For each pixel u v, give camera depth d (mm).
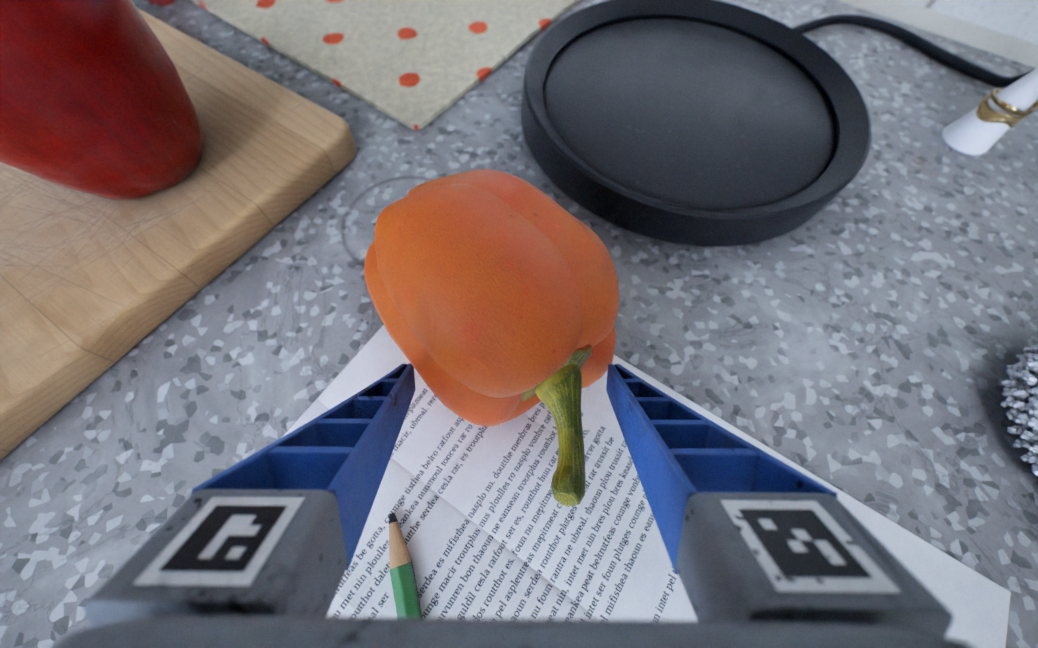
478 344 101
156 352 173
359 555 140
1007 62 271
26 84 126
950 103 252
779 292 190
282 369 170
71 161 151
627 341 178
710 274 194
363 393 122
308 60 257
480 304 101
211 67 230
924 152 232
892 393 169
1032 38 267
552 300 104
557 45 244
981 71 258
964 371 174
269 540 68
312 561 70
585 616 133
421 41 268
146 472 152
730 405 166
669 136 213
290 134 207
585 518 146
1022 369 175
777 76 236
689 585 78
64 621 132
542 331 101
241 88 222
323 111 215
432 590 136
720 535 69
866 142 203
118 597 60
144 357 172
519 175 220
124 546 141
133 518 145
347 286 188
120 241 176
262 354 173
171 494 149
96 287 166
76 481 150
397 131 234
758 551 66
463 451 156
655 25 257
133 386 166
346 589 136
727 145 210
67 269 169
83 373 160
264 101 217
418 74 252
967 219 211
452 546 142
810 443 160
